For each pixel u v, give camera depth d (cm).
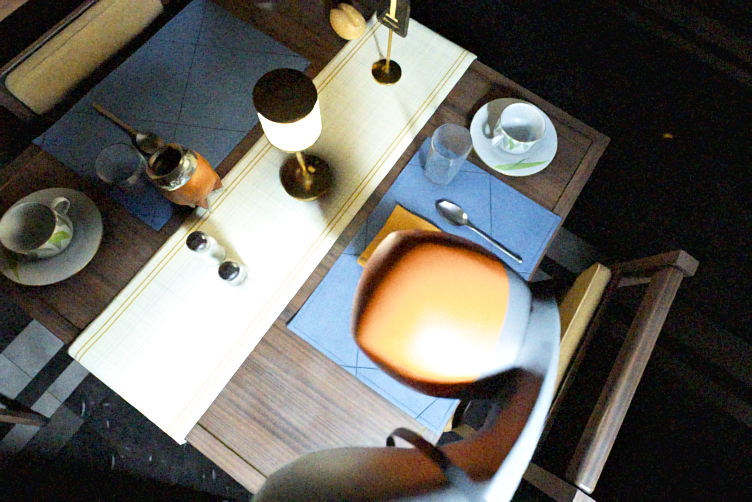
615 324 145.5
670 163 167.0
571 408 136.1
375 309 26.0
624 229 156.9
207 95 76.7
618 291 149.3
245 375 62.7
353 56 81.5
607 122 171.1
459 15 183.5
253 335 64.4
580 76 177.4
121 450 124.4
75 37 75.3
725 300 150.8
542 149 76.4
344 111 77.7
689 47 186.1
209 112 75.7
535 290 30.1
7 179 69.7
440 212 71.9
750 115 176.8
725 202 163.1
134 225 68.7
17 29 102.2
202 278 66.6
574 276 82.6
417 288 25.5
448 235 29.1
